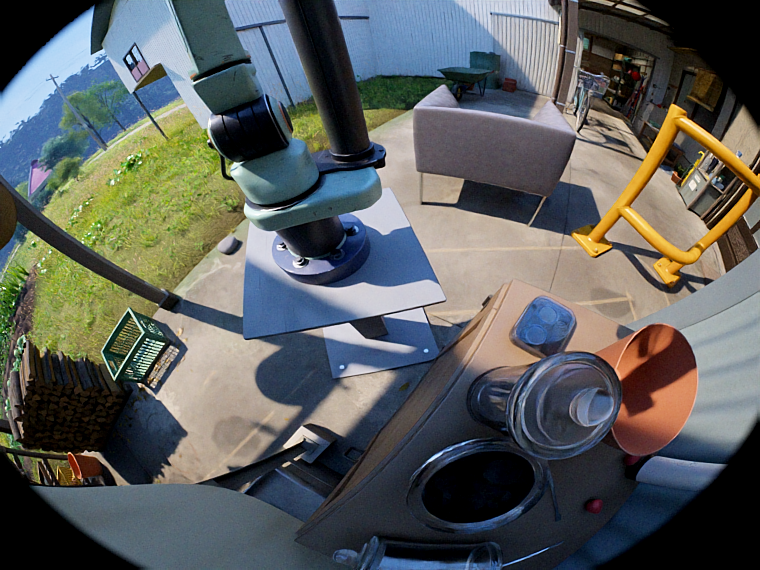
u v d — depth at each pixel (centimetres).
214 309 125.0
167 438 81.8
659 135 39.3
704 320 14.8
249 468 42.3
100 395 76.7
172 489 16.2
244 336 38.5
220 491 22.4
